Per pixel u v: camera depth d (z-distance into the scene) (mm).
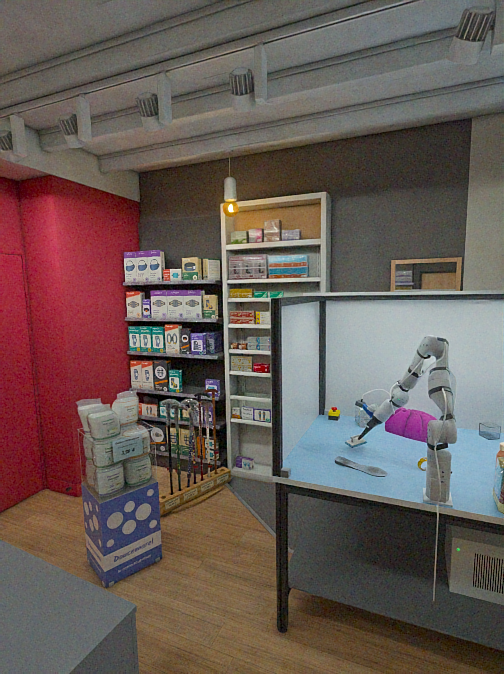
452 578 1877
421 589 1907
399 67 1870
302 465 1941
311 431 2403
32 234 3086
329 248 3129
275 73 2090
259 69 1591
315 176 3164
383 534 2337
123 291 3701
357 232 3093
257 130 2766
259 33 1587
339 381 2675
